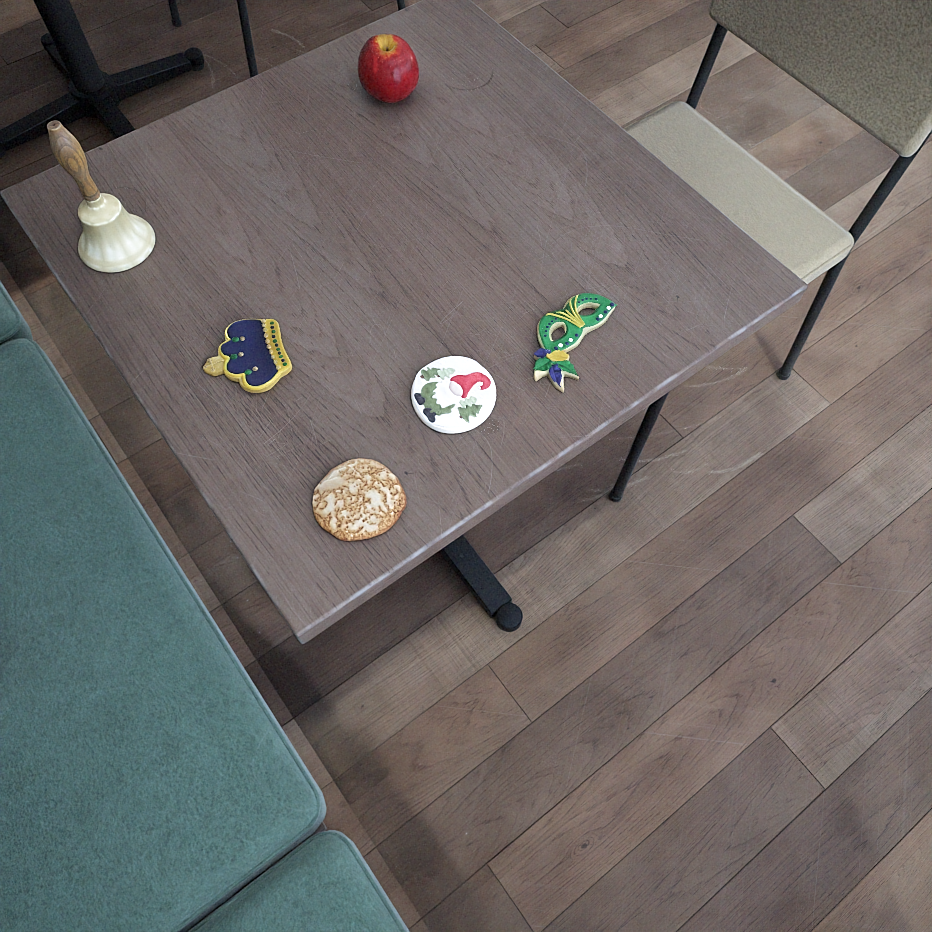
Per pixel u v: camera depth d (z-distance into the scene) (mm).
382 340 844
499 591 1461
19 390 1150
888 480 1619
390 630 1469
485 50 1054
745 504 1592
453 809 1334
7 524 1057
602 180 952
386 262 891
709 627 1479
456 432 792
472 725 1396
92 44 2189
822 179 1994
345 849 897
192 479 770
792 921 1267
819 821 1333
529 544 1549
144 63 2156
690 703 1417
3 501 1072
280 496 762
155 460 1619
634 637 1468
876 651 1462
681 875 1295
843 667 1448
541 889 1283
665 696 1421
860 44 1142
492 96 1015
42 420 1128
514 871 1294
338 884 873
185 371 824
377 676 1431
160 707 954
